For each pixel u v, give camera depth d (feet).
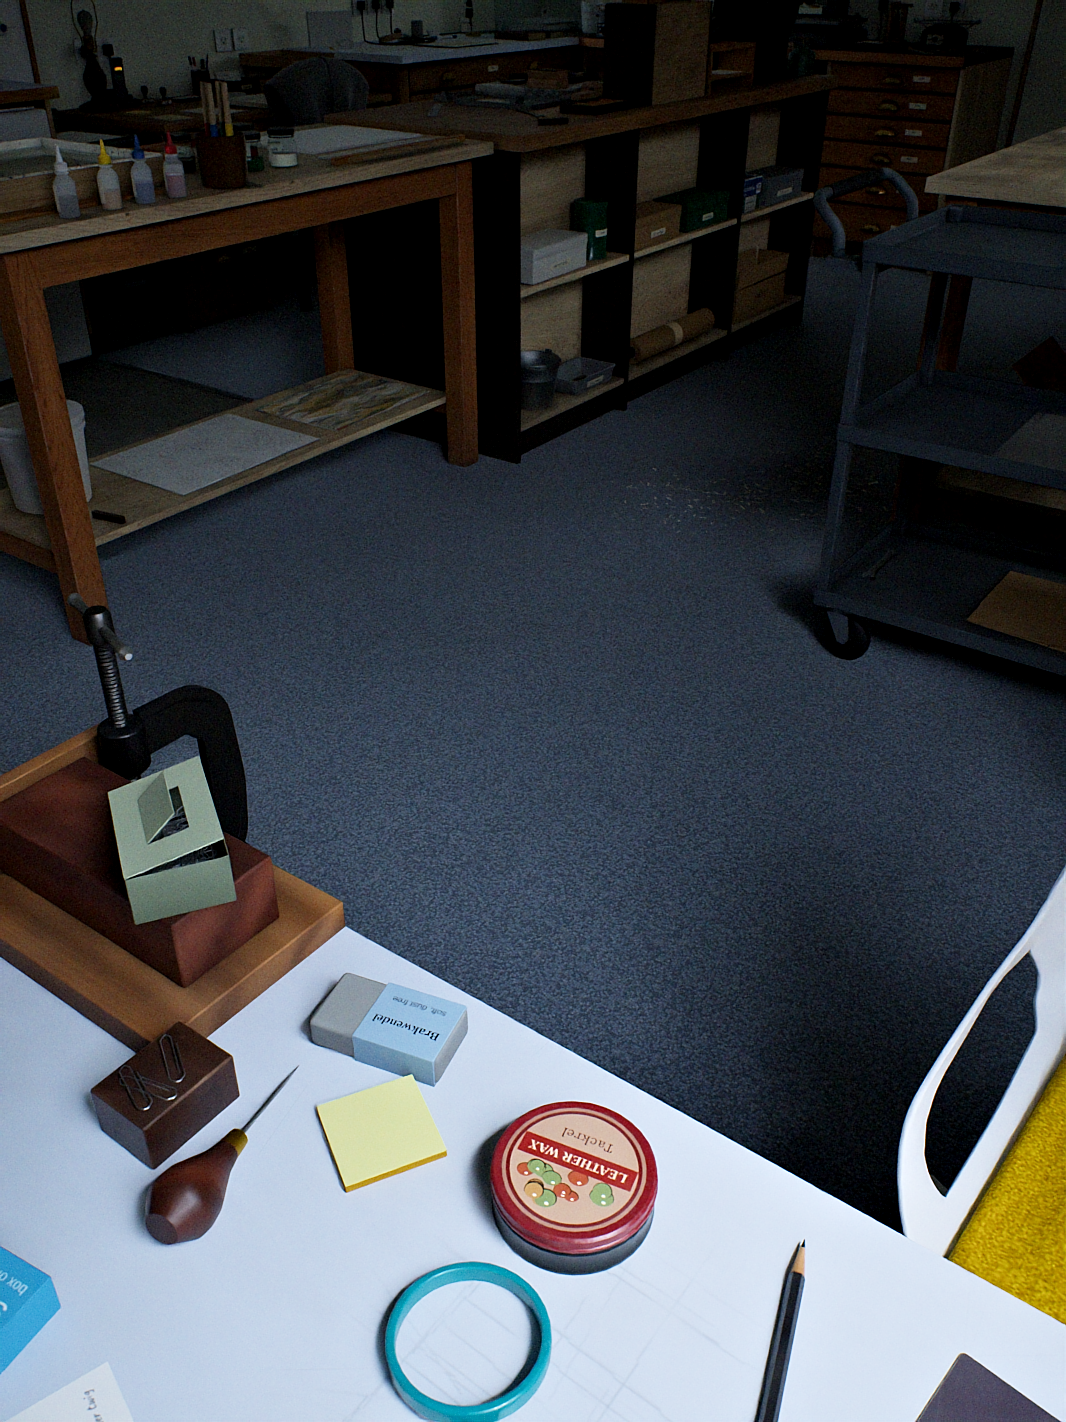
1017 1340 1.658
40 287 7.528
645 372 13.152
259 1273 1.740
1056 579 8.634
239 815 2.786
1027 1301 2.720
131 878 1.992
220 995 2.108
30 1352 1.644
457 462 11.658
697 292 14.399
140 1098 1.880
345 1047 2.061
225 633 8.882
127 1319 1.683
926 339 8.506
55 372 7.796
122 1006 2.086
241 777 2.758
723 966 6.019
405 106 11.835
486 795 7.213
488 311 11.122
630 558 9.948
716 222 13.490
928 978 5.950
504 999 5.833
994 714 7.961
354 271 11.872
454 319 10.927
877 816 7.041
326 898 2.319
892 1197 4.919
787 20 13.712
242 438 10.388
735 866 6.664
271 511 10.757
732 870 6.635
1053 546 10.142
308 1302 1.704
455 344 11.045
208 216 8.378
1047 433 7.791
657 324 14.114
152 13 15.951
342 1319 1.683
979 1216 2.916
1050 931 3.504
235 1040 2.107
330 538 10.277
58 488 8.085
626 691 8.202
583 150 11.921
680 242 12.883
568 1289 1.720
